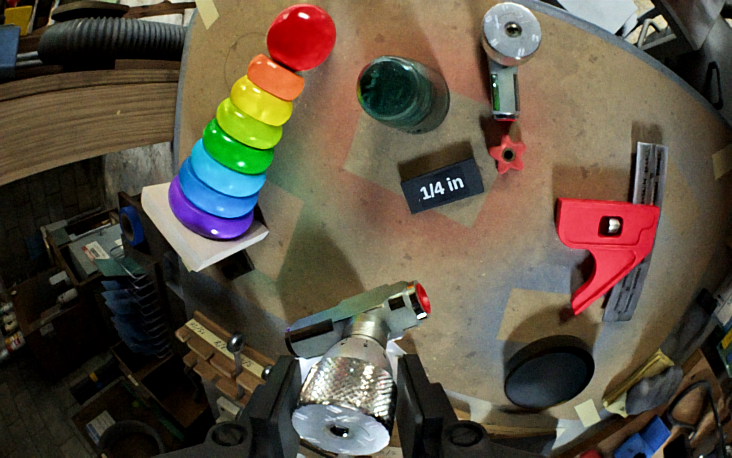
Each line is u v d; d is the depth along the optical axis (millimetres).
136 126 303
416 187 228
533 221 204
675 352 158
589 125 165
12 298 999
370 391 76
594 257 180
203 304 418
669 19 165
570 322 211
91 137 244
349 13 208
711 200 117
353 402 70
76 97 205
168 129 356
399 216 248
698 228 131
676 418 141
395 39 203
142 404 1224
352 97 232
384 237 259
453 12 179
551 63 163
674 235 147
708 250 126
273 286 334
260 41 246
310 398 73
